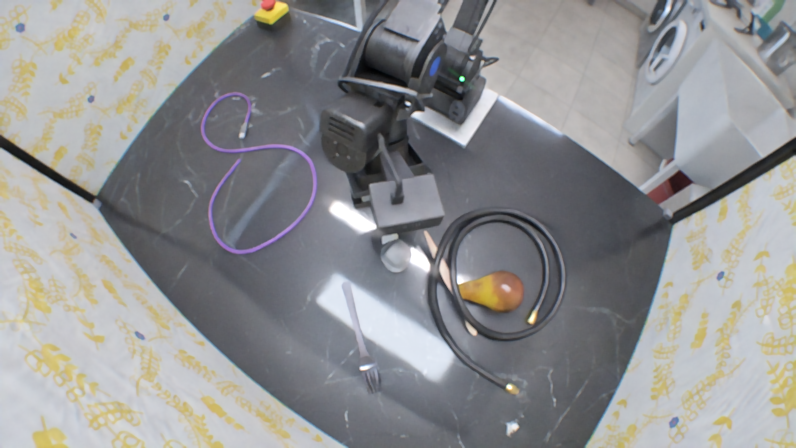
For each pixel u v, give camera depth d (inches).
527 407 20.30
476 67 20.58
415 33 11.55
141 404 9.25
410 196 13.16
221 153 25.67
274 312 22.15
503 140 26.01
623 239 23.74
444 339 21.39
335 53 28.68
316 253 23.35
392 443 19.69
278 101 27.08
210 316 21.92
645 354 19.39
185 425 10.40
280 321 21.98
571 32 70.37
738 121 35.51
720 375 10.93
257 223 23.94
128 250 23.20
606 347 21.34
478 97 25.02
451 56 19.17
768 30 28.92
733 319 11.97
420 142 25.84
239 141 25.97
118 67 19.91
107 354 9.99
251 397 17.90
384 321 22.09
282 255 23.29
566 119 61.63
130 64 20.98
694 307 16.39
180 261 23.04
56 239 12.84
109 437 6.26
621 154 59.73
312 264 23.13
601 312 22.11
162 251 23.24
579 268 23.09
